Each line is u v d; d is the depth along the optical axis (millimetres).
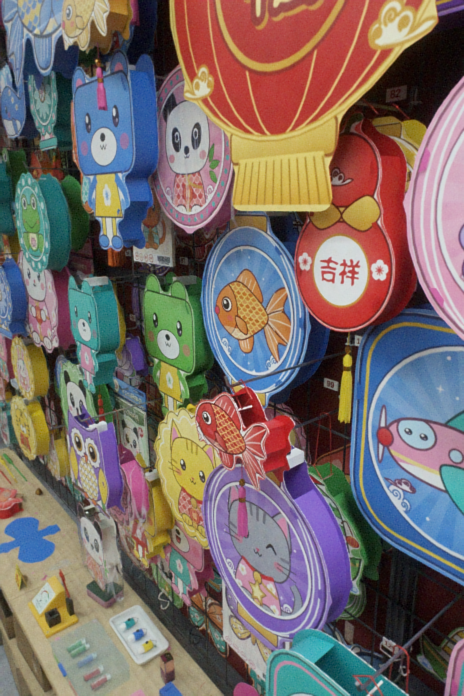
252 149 576
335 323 572
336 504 705
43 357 1553
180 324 926
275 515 640
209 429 632
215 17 582
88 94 807
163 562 1411
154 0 879
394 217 521
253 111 564
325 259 566
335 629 851
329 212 549
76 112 847
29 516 1877
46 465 2155
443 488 567
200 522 897
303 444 875
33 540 1741
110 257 1101
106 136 791
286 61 515
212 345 870
